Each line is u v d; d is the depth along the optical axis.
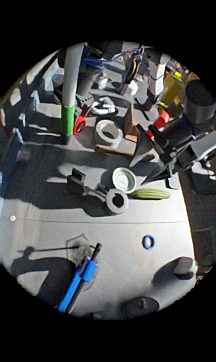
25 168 0.336
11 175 0.314
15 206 0.290
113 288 0.294
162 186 0.500
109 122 0.472
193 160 0.410
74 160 0.404
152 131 0.236
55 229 0.306
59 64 0.238
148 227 0.403
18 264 0.243
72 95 0.264
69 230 0.317
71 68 0.208
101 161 0.441
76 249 0.304
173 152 0.207
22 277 0.234
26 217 0.291
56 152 0.392
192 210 1.793
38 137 0.389
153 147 0.303
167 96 2.566
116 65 0.862
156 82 0.483
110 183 0.418
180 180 1.956
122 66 0.894
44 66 0.553
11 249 0.250
